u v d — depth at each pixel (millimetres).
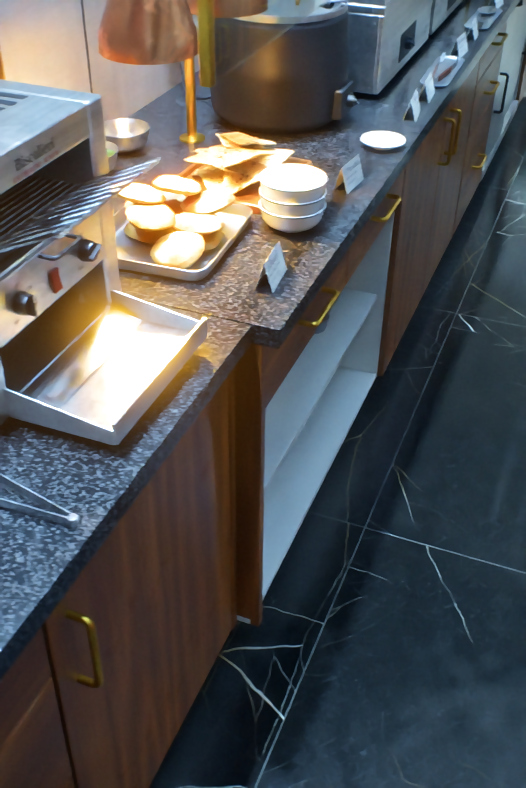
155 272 1649
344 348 2376
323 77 2154
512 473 2581
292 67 2110
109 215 1411
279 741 1889
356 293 2611
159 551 1458
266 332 1528
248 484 1758
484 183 4252
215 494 1663
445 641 2101
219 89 2217
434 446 2675
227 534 1793
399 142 2177
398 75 2648
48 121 1215
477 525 2410
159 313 1458
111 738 1451
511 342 3140
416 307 3113
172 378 1353
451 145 2774
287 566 2283
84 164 1341
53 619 1158
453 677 2021
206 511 1636
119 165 2082
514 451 2661
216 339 1489
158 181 1723
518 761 1860
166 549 1487
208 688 1991
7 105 1264
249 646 2082
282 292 1617
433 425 2757
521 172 4361
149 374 1354
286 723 1923
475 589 2229
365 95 2488
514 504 2477
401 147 2190
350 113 2382
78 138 1278
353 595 2209
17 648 1015
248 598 1960
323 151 2165
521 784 1820
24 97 1290
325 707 1955
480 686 2003
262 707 1953
